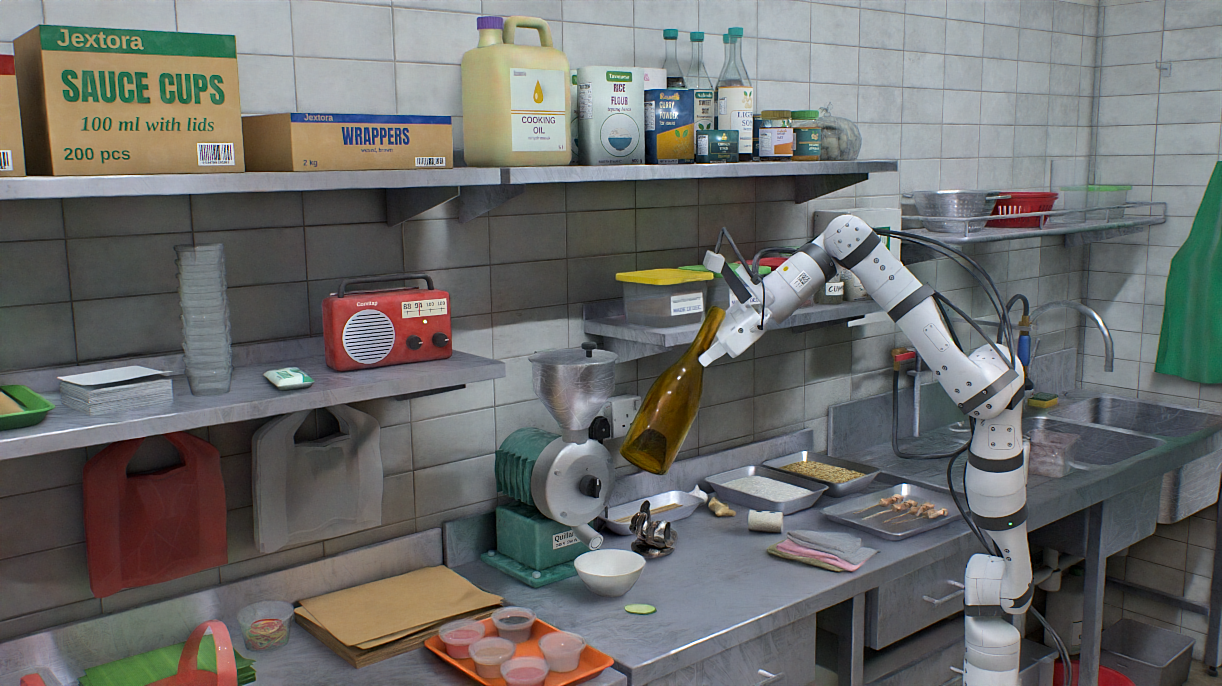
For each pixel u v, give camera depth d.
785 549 2.266
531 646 1.892
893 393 3.143
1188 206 3.533
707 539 2.389
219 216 1.866
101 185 1.459
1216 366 3.459
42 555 1.750
